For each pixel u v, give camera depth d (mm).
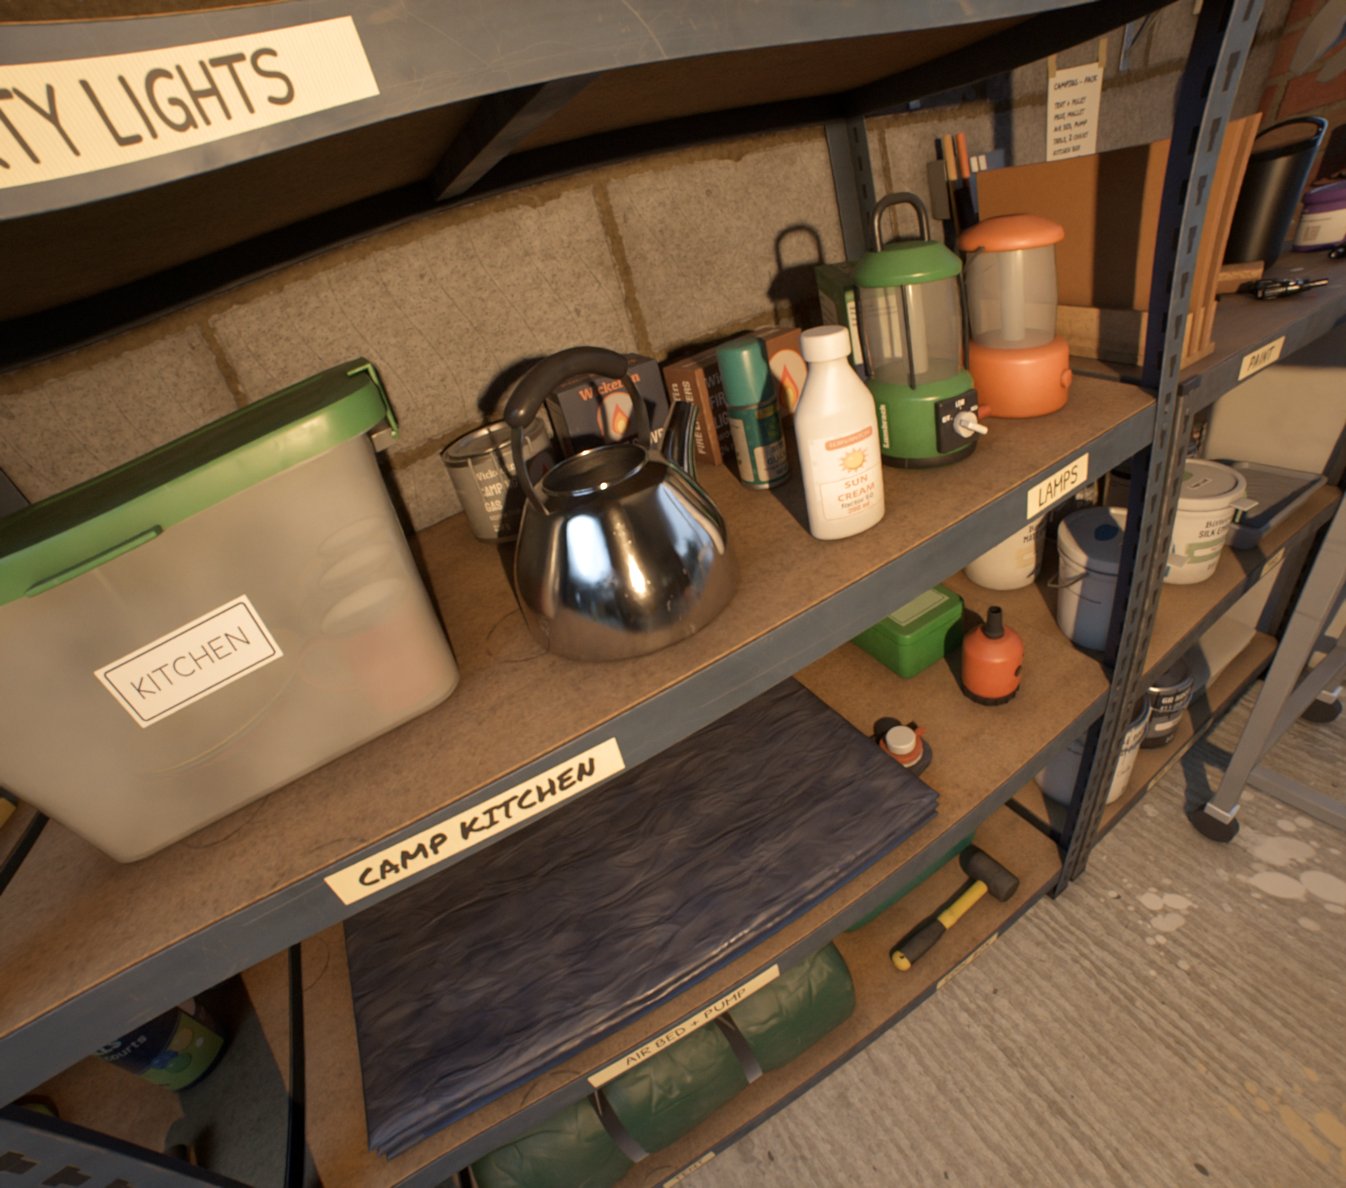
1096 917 959
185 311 534
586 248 690
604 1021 553
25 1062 289
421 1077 520
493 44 219
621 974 575
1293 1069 740
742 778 747
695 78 461
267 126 198
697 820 710
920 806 647
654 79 431
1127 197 568
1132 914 942
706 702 409
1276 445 1084
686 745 815
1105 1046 807
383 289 613
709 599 425
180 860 357
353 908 348
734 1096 778
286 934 333
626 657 419
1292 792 840
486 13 213
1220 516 837
